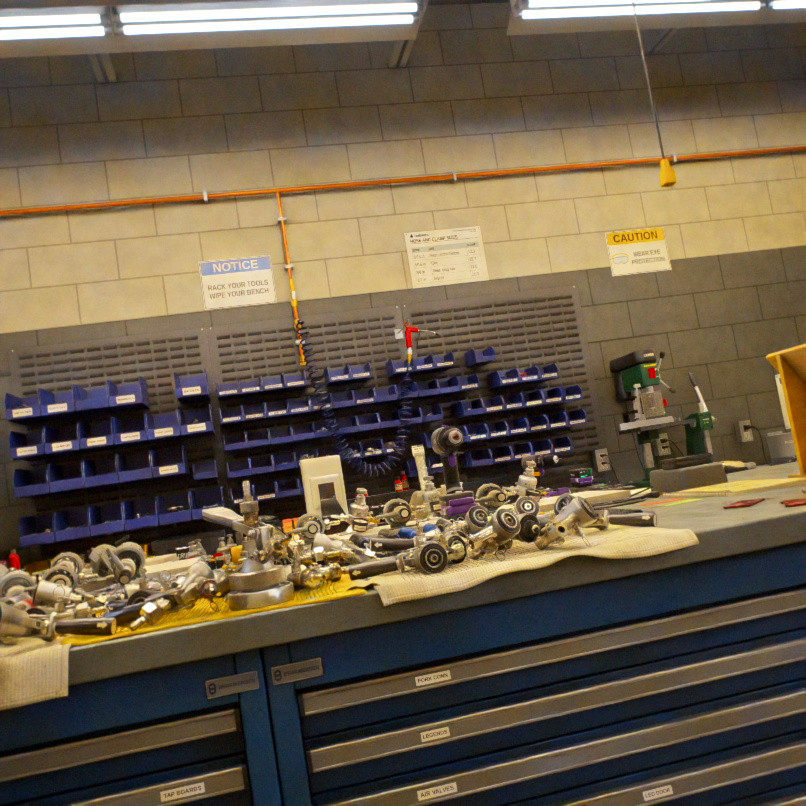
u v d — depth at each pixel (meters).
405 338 3.842
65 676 0.967
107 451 3.734
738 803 1.191
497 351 4.155
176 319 3.887
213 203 3.990
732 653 1.217
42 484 3.405
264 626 1.034
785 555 1.217
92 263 3.844
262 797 1.033
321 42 3.291
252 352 3.924
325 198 4.102
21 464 3.664
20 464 3.675
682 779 1.154
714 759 1.192
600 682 1.173
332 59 4.201
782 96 4.702
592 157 4.419
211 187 3.998
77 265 3.830
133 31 3.034
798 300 4.556
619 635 1.162
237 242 3.989
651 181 4.470
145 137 3.965
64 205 3.852
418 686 1.097
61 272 3.812
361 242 4.110
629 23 3.553
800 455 1.766
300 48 4.174
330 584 1.200
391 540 1.324
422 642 1.098
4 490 3.649
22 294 3.767
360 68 4.224
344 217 4.109
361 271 4.091
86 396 3.741
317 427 3.927
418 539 1.336
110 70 3.863
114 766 1.038
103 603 1.267
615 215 4.402
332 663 1.072
